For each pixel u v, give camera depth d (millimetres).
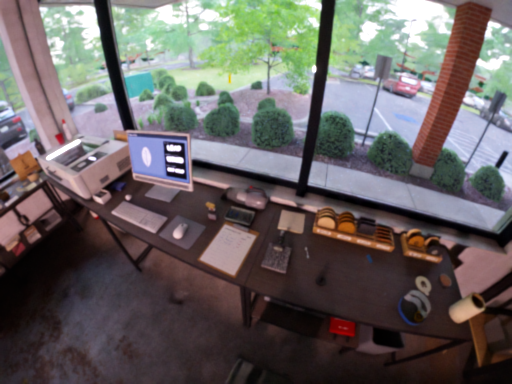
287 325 1135
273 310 1223
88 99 9784
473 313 509
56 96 1680
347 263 922
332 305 756
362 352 1147
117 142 1571
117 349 1142
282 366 1133
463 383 749
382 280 825
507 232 766
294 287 838
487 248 819
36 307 1244
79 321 1253
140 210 1219
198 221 1170
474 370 727
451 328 568
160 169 1279
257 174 1404
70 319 1247
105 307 1402
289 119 3831
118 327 1284
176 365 1117
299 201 1247
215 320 1418
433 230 994
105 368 1009
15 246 1471
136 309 1433
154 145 1214
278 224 1137
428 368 930
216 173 1507
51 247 1837
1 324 1001
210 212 1149
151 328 1320
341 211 1167
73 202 2378
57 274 1574
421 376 901
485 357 730
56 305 1315
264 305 1253
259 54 4605
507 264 780
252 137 4124
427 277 796
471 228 914
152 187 1422
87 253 1840
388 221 1082
